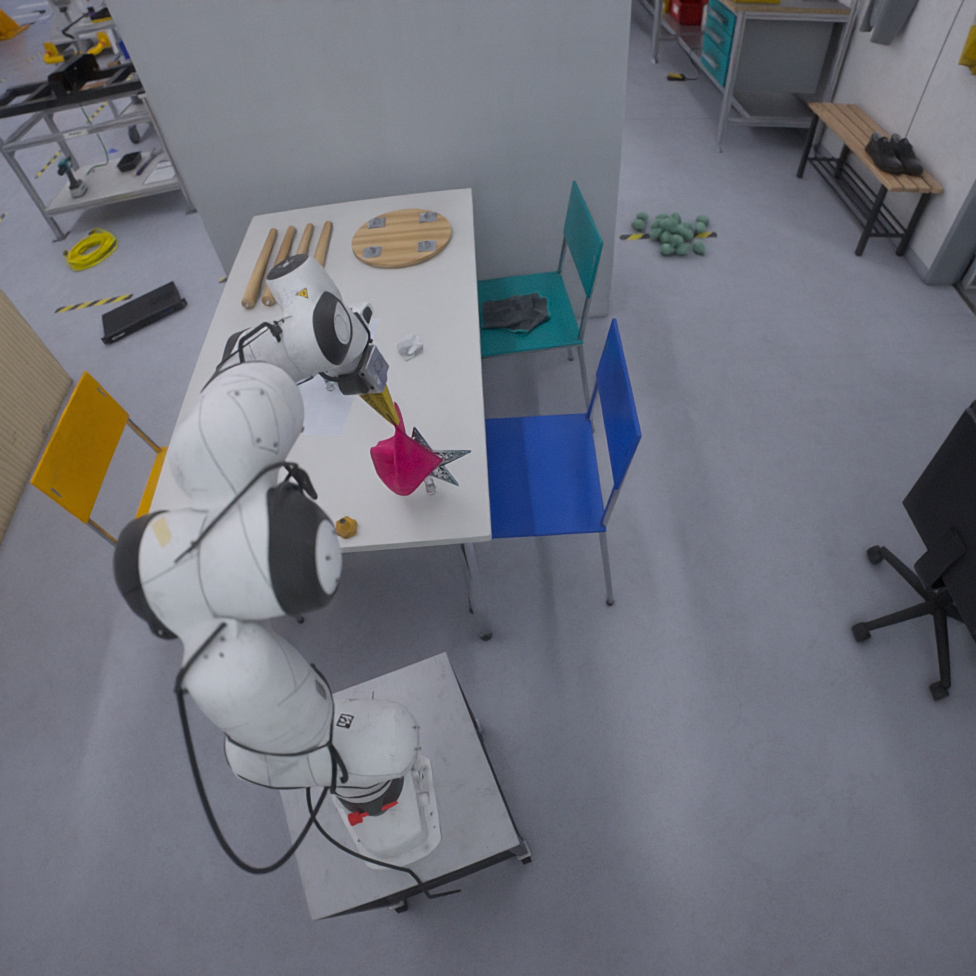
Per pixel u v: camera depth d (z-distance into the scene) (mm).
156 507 1316
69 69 2963
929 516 1392
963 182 2393
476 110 1886
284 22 1588
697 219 3056
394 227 1864
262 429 544
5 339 2229
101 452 1511
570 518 1567
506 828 965
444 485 1310
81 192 3372
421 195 2014
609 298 2599
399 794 905
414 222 1874
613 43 1721
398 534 1246
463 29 1663
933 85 2457
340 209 1998
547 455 1685
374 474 1336
